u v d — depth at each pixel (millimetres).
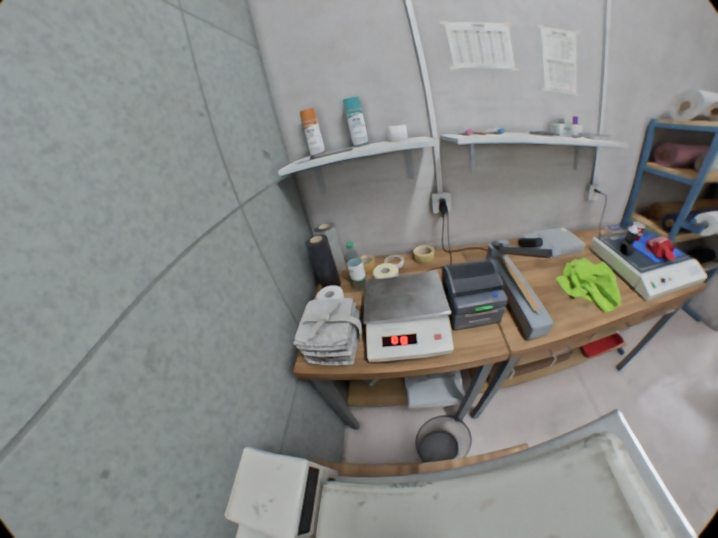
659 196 692
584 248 812
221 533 218
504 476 94
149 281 284
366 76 715
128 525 106
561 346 585
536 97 640
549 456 82
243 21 503
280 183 840
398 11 533
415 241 1128
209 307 425
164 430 230
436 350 611
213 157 465
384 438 1044
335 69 703
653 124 476
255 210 655
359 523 143
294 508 196
